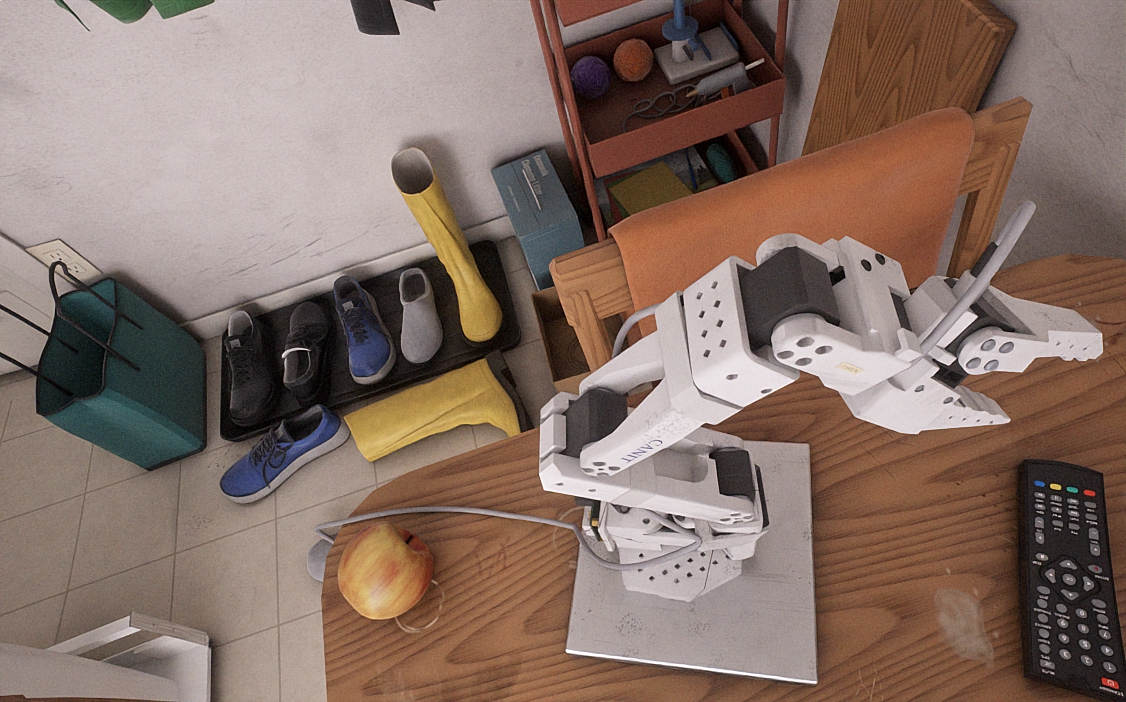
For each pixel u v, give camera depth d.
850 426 0.597
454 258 1.595
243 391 1.621
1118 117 0.677
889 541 0.543
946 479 0.560
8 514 1.633
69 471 1.668
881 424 0.323
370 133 1.480
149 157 1.390
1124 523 0.522
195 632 1.326
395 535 0.547
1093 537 0.500
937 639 0.502
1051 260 0.648
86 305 1.578
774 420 0.612
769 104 1.302
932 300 0.294
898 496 0.560
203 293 1.704
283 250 1.665
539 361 1.598
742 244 0.564
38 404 1.387
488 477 0.631
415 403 1.496
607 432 0.357
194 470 1.607
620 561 0.537
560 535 0.591
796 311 0.263
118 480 1.630
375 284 1.802
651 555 0.535
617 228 0.543
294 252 1.679
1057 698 0.474
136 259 1.573
